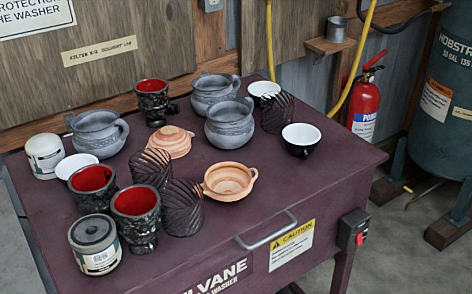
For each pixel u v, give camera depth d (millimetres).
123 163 984
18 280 772
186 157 999
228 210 858
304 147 947
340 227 1050
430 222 2032
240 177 907
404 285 1753
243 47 1386
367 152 1007
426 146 1835
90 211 772
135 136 1071
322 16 1524
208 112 1006
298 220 934
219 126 973
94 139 940
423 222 2032
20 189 916
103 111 1015
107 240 688
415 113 1898
